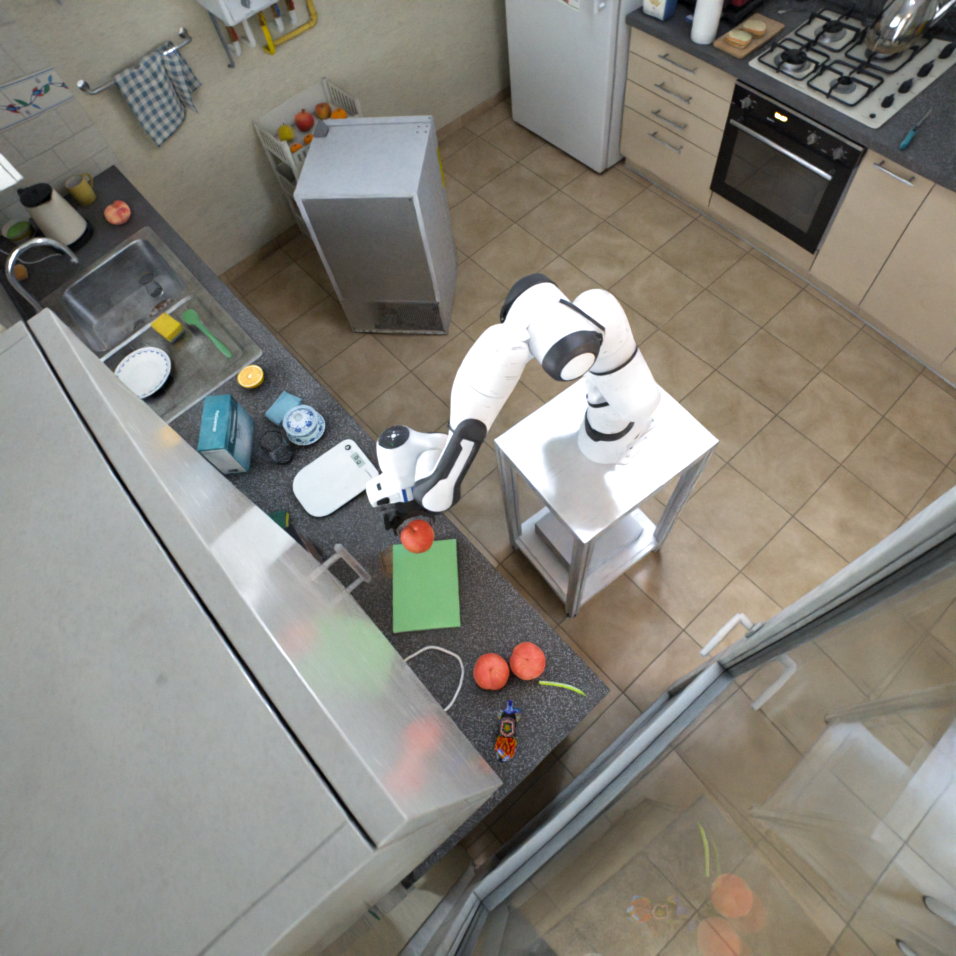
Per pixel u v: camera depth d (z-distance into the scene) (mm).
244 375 1922
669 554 2527
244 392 1944
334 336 3145
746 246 3165
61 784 288
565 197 3414
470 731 1475
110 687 307
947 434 2637
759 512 2568
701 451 1690
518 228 3346
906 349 2818
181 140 2659
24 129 2239
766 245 3087
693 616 2416
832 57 2405
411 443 1316
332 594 768
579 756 2244
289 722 296
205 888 265
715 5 2369
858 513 2528
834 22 2454
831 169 2403
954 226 2215
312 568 794
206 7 2262
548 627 1560
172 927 260
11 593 333
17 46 2117
